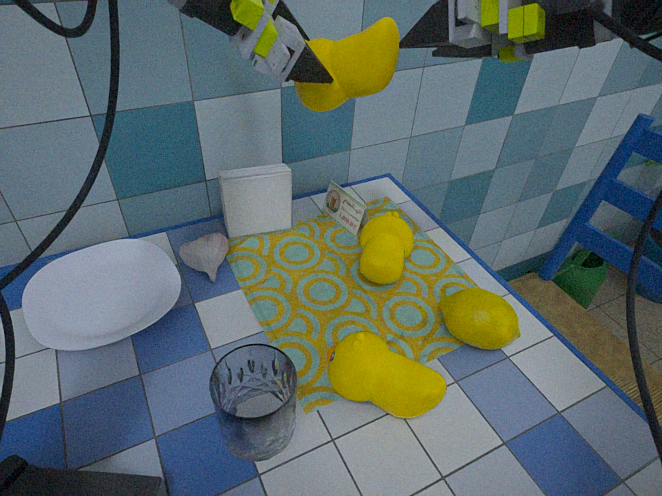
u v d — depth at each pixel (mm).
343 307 633
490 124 1085
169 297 607
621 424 526
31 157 670
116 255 672
